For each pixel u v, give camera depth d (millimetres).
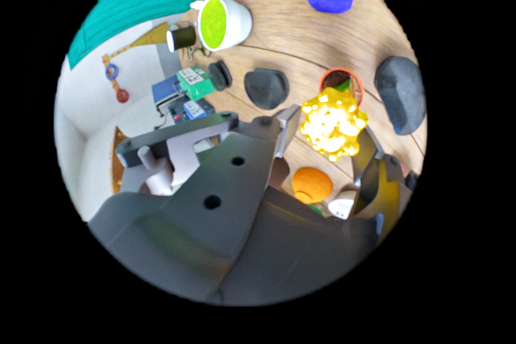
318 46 106
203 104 504
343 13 50
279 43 147
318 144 56
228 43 156
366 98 83
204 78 349
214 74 281
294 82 167
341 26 64
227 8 103
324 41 95
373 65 57
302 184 211
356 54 70
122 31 417
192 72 376
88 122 466
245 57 217
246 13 128
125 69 676
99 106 565
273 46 158
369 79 70
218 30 138
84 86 311
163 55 922
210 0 108
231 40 151
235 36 145
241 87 282
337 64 99
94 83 422
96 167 332
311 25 94
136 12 394
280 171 262
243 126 53
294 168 272
